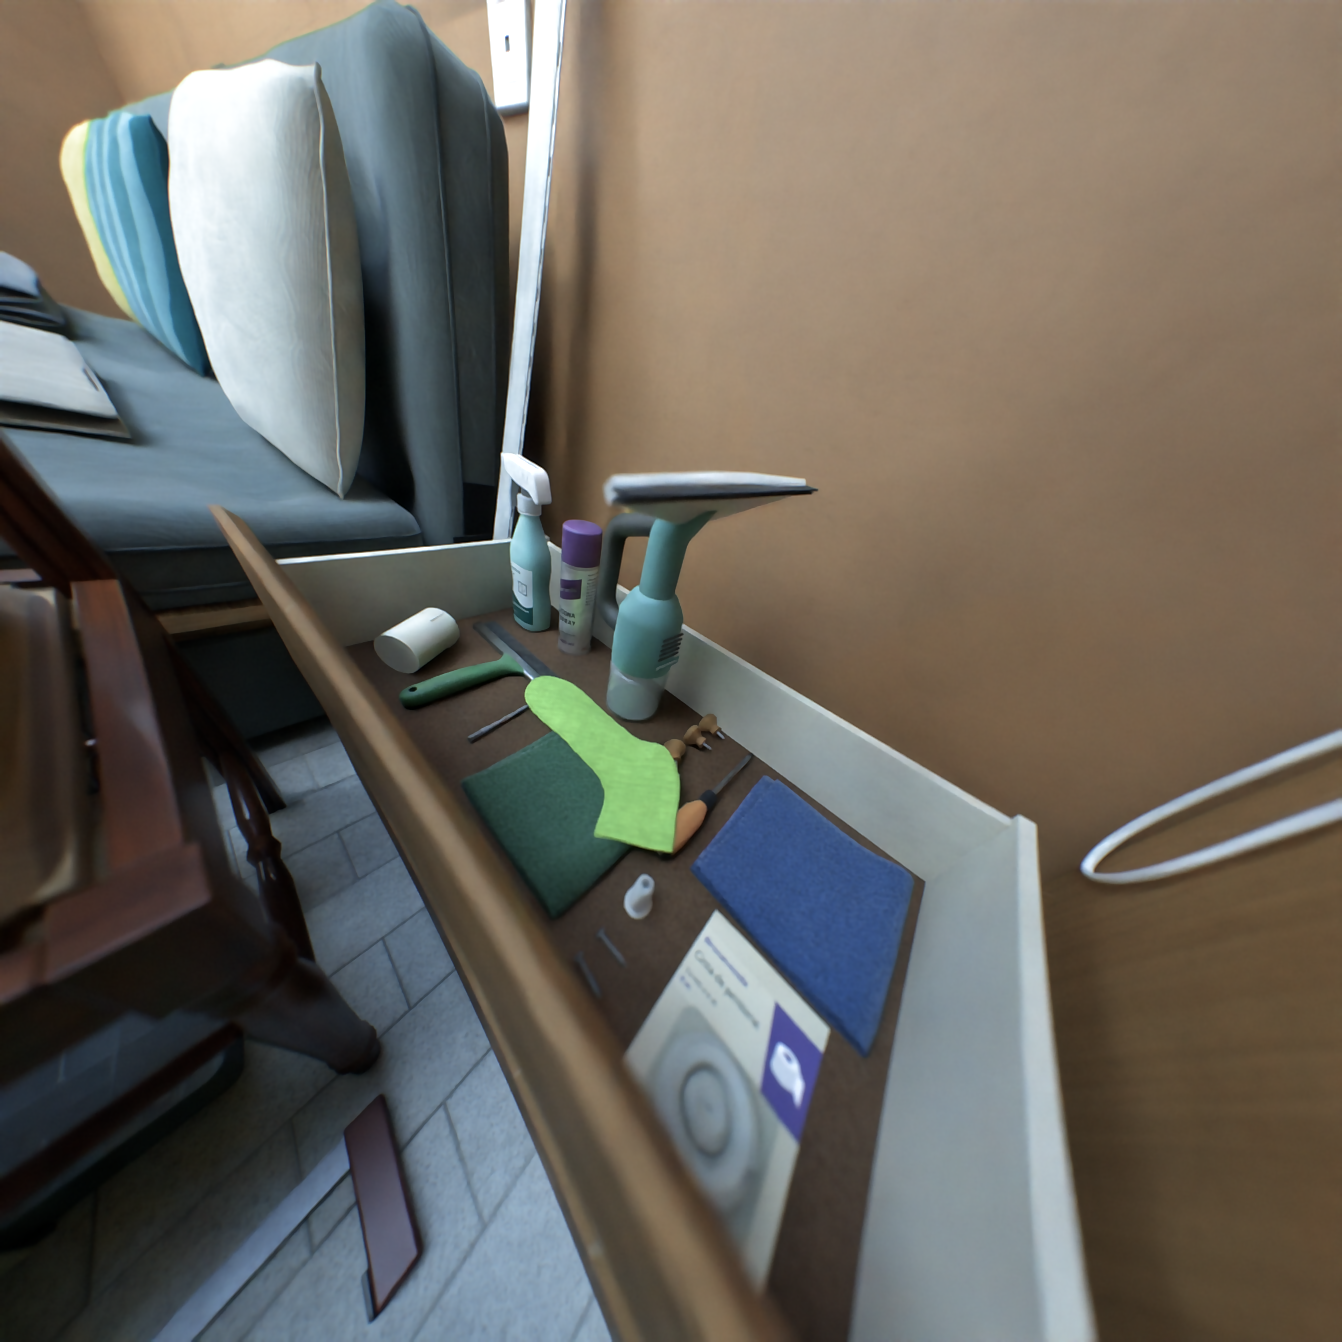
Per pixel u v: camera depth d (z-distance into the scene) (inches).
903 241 13.82
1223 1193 8.20
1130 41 10.72
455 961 17.05
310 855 23.13
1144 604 12.94
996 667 15.80
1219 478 11.48
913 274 13.87
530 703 19.25
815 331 16.11
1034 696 15.37
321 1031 12.82
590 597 21.64
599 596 19.10
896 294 14.27
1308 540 11.07
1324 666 11.57
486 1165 16.08
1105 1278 8.84
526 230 20.36
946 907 13.59
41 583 13.72
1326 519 10.86
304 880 22.15
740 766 18.24
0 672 10.04
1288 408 10.68
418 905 21.99
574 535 19.14
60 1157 9.38
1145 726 13.87
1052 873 17.18
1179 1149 8.92
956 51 12.27
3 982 6.61
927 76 12.69
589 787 15.94
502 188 20.77
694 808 15.37
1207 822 12.62
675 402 21.35
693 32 16.15
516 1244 15.05
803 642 20.95
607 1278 10.49
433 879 10.37
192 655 22.12
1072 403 12.53
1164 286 11.15
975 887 12.86
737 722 19.87
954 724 17.48
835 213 14.74
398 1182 15.14
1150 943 11.64
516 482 20.50
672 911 13.16
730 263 17.45
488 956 7.41
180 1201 14.93
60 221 71.67
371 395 27.14
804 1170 9.61
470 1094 17.26
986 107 12.15
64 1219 14.62
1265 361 10.67
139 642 12.39
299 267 19.40
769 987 12.04
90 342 42.54
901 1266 8.11
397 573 20.50
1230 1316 7.53
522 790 15.26
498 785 15.17
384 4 17.07
